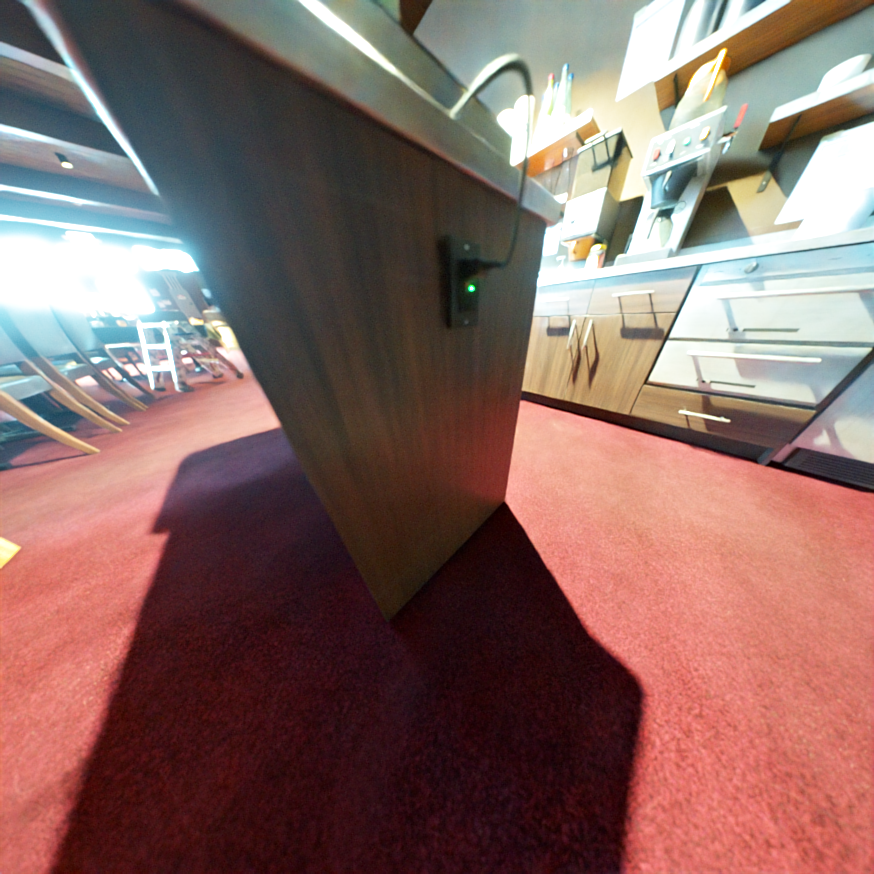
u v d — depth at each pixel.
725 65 0.772
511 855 0.289
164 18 0.114
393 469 0.350
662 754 0.350
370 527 0.360
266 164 0.154
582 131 1.234
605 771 0.339
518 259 0.388
